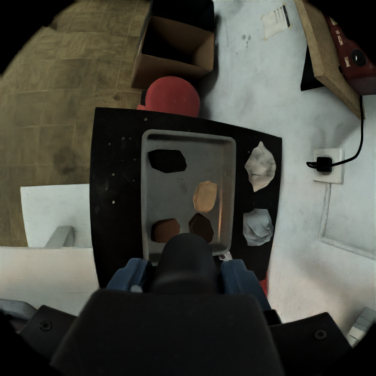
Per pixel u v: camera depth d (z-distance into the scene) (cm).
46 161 95.9
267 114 62.6
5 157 81.5
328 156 39.7
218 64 89.2
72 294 33.4
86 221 110.3
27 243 94.0
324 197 44.2
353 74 20.2
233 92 79.7
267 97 61.6
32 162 91.6
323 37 20.9
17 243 90.3
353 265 34.1
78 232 108.6
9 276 26.3
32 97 83.9
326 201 41.9
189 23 77.6
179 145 41.9
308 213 49.0
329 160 37.8
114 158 37.0
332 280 39.1
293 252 53.1
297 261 51.3
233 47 76.1
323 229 42.6
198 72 86.6
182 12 89.4
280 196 59.1
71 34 84.6
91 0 81.3
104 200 37.2
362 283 30.5
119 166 37.6
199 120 43.5
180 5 82.0
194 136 39.2
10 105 76.8
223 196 47.2
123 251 40.0
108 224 38.0
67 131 99.3
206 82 101.5
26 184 91.2
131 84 106.4
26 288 28.3
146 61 75.7
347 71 21.0
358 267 32.6
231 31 75.7
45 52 79.7
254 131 50.5
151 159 38.8
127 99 112.2
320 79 22.2
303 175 50.7
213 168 46.1
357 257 33.4
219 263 51.1
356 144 34.3
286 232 56.3
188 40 88.9
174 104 81.7
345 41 18.9
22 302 27.2
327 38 21.7
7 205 85.5
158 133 36.1
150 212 41.1
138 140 38.5
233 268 8.7
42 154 94.1
